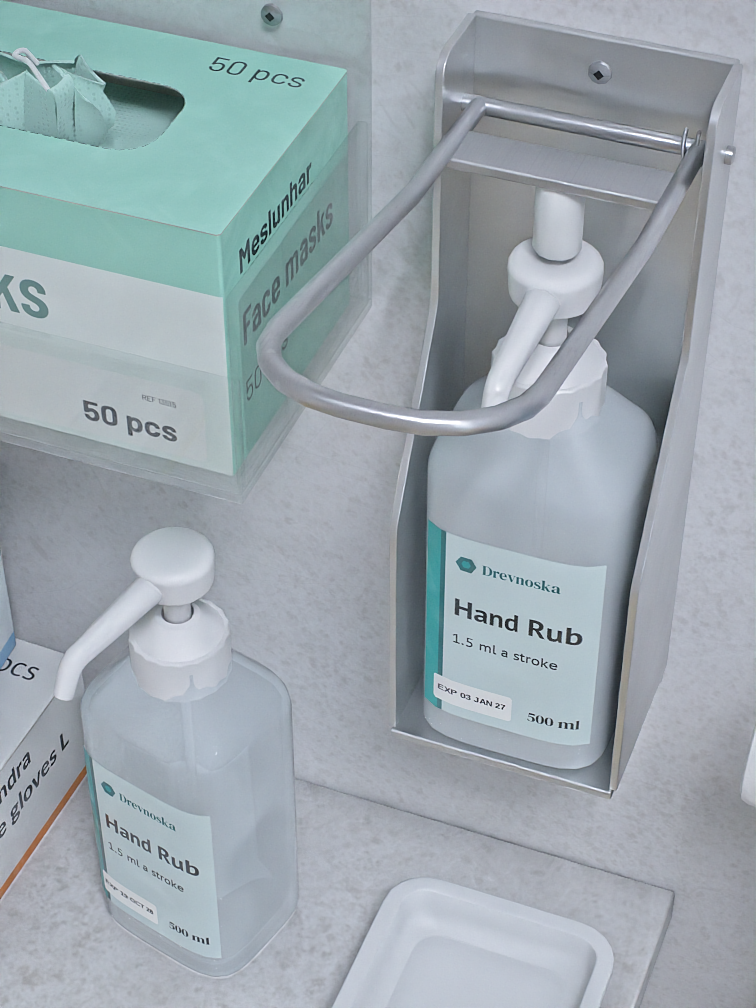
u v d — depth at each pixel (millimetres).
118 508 891
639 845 904
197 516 876
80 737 943
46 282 669
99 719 812
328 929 897
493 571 729
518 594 732
